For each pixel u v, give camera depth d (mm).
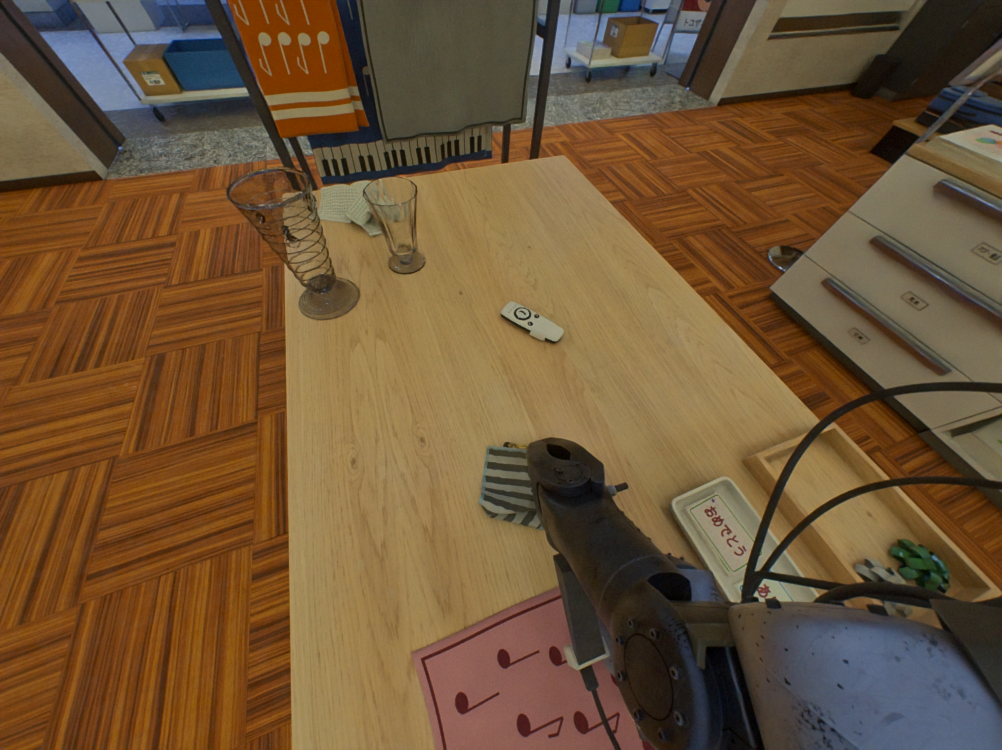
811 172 2455
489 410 497
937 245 1092
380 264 671
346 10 856
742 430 493
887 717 104
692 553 400
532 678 333
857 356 1369
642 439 479
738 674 151
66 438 1171
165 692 825
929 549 405
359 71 956
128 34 2495
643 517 421
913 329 1195
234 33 682
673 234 1967
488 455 457
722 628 164
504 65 856
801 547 408
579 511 277
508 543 400
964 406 1130
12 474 1098
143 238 1789
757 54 2868
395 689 325
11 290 1550
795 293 1522
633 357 561
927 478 218
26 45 1818
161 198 2000
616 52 3355
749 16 2705
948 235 1065
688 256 1856
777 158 2564
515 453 448
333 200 749
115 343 1403
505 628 353
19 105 1745
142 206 1949
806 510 428
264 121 797
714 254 1873
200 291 1586
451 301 620
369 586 371
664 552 400
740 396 525
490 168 902
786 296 1561
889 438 1275
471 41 801
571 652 302
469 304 617
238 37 714
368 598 365
